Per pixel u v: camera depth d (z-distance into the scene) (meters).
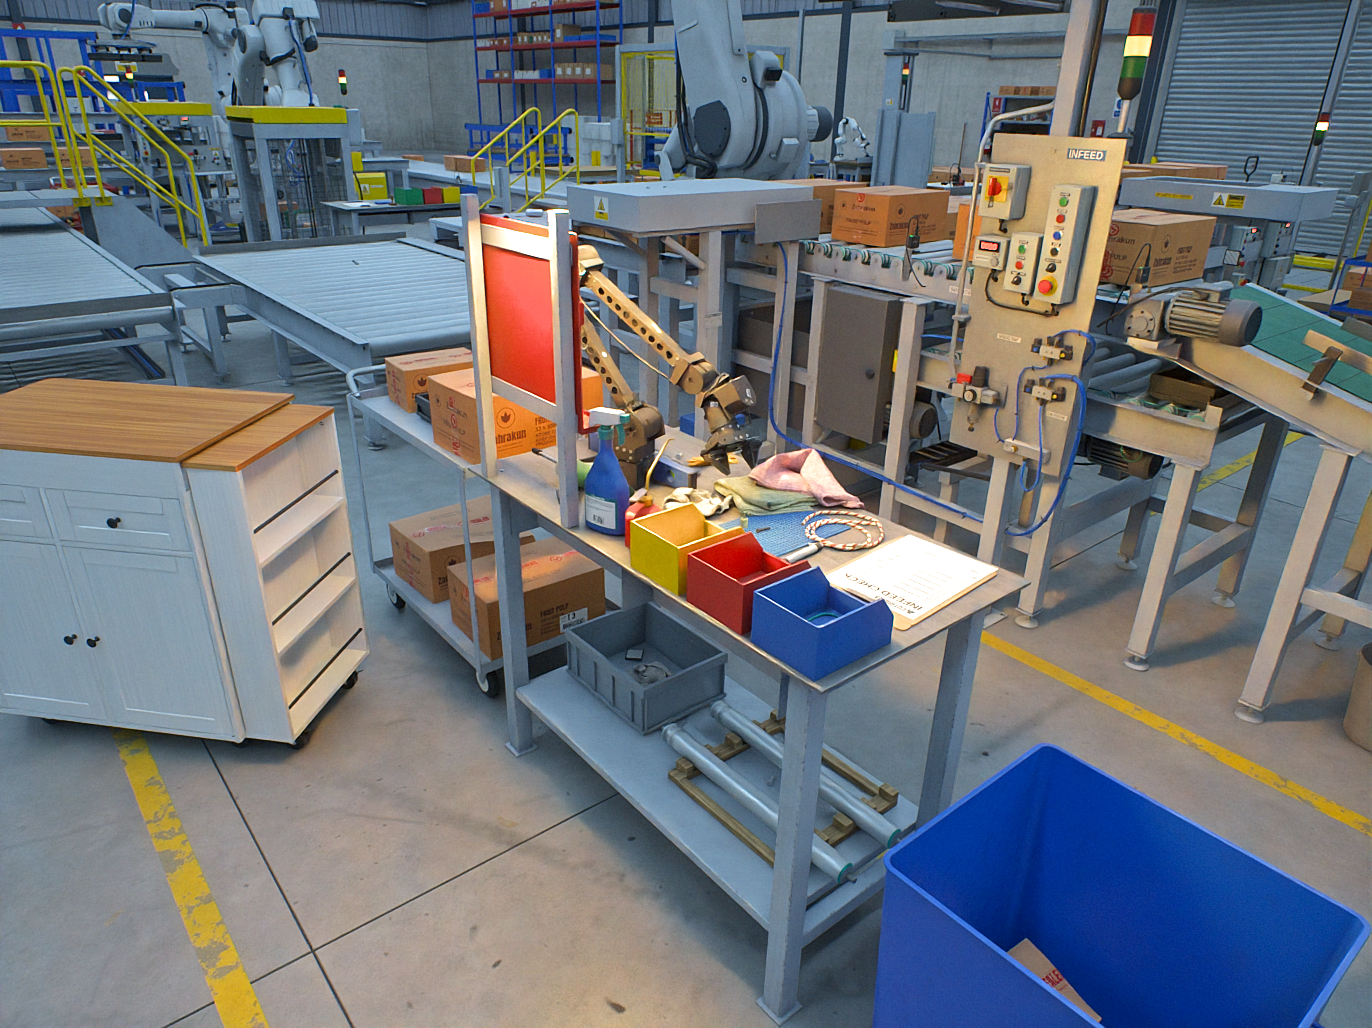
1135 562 3.755
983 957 1.382
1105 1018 1.829
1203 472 4.705
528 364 1.983
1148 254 2.710
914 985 1.533
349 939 2.007
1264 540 3.972
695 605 1.669
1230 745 2.682
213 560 2.265
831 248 3.734
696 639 2.482
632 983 1.922
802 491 2.118
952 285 3.279
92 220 8.384
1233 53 12.252
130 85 10.461
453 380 2.541
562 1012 1.858
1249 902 1.547
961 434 3.158
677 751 2.210
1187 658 3.104
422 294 5.541
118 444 2.198
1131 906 1.726
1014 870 1.895
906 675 2.980
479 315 2.053
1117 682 2.967
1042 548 3.135
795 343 3.946
